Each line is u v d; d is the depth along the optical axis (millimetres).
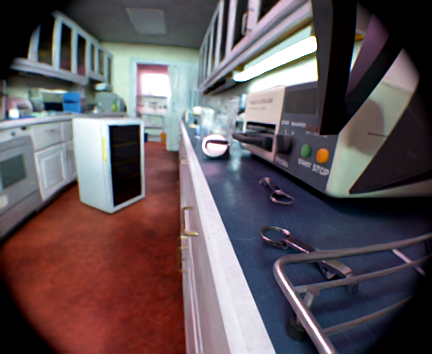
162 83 6187
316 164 270
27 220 1590
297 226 203
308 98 288
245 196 269
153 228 1719
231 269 138
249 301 114
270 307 110
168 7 2648
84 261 1254
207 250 167
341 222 218
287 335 94
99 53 3666
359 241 182
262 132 475
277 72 1362
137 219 1834
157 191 2506
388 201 297
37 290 970
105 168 1731
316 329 68
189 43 4232
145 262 1322
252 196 271
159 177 3031
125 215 1881
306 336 93
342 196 249
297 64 1118
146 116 6256
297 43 819
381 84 206
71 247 1363
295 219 218
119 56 4321
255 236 180
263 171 406
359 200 291
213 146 478
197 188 288
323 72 78
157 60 4473
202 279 332
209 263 156
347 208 258
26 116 1552
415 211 263
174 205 2175
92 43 3134
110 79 4413
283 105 360
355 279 94
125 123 1813
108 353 748
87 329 833
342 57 69
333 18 60
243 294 118
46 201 1896
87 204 2008
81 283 1083
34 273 1077
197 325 387
